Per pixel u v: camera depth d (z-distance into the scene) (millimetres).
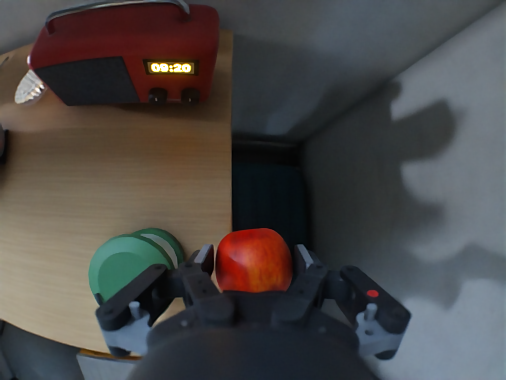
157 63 220
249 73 588
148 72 235
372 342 65
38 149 275
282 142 1210
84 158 296
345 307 107
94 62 194
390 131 589
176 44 202
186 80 263
